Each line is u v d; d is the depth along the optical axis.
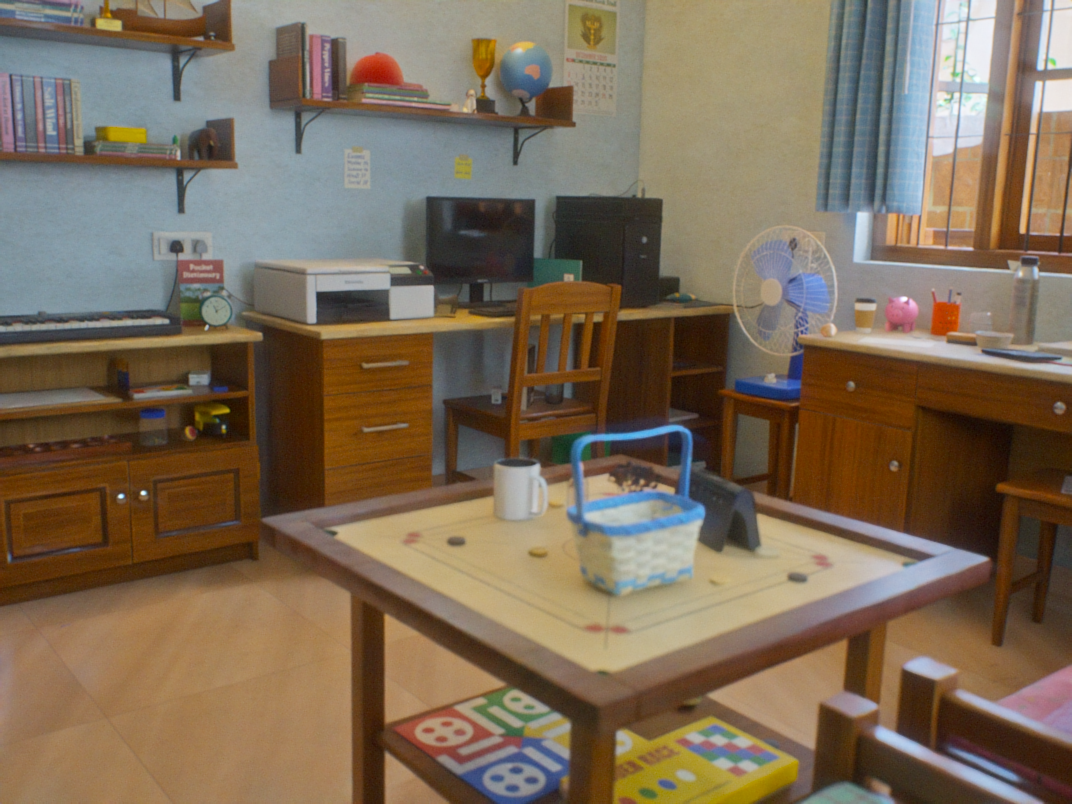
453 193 3.935
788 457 3.510
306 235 3.603
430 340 3.266
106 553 3.016
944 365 2.849
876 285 3.626
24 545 2.877
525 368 3.532
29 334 2.826
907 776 1.252
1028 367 2.659
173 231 3.325
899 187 3.363
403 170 3.791
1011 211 3.395
